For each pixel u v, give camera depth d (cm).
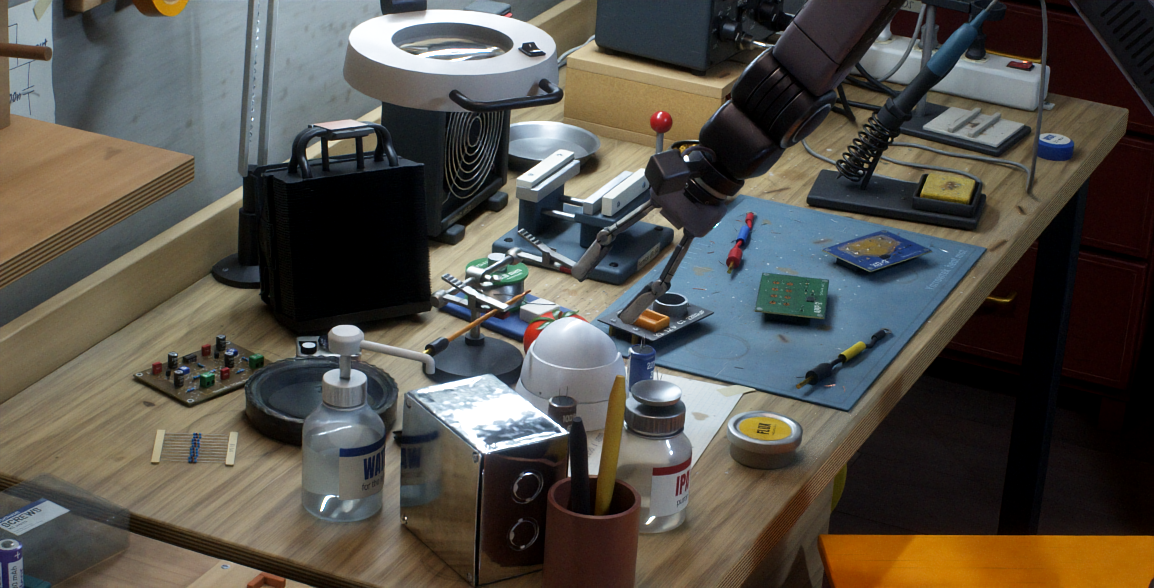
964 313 236.1
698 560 188.2
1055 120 281.9
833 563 204.0
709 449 204.5
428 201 235.1
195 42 222.6
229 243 230.4
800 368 218.6
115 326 215.7
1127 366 387.6
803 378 216.8
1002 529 306.5
